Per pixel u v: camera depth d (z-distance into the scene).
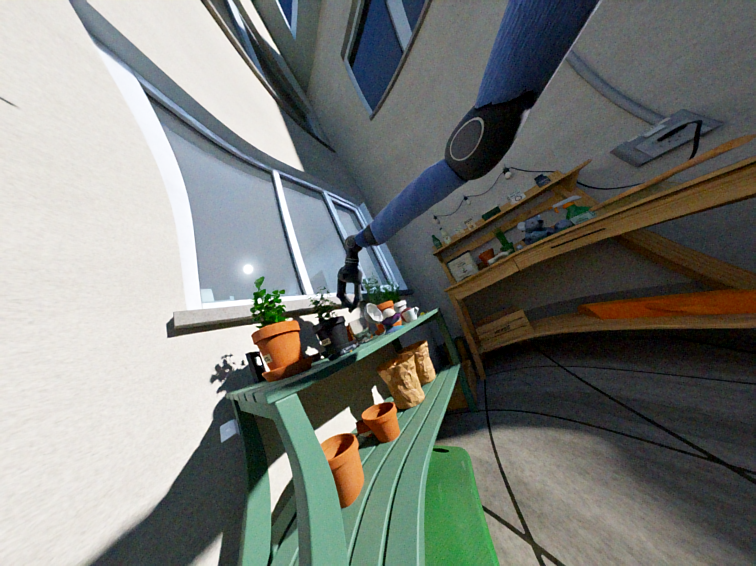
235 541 0.370
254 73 1.519
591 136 1.143
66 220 0.405
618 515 0.507
